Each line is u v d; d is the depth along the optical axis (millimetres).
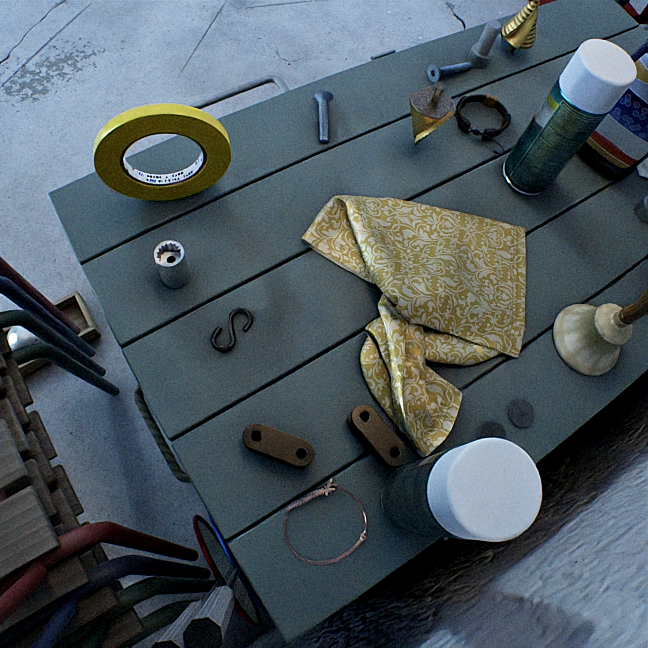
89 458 943
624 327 482
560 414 510
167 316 499
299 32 1405
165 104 430
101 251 516
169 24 1364
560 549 463
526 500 290
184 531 918
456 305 512
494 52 693
